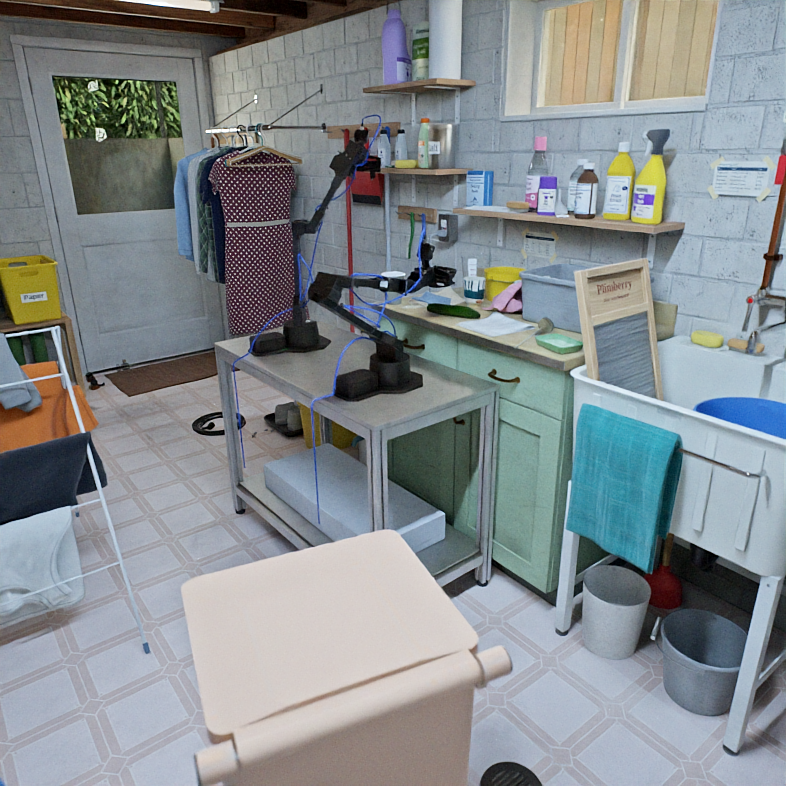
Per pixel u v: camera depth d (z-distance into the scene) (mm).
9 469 1800
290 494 2384
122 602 2139
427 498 2430
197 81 4217
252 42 3851
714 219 1853
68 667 1872
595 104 2231
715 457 1403
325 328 2569
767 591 1403
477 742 1619
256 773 908
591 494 1604
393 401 1820
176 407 3757
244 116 4001
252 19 3806
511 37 2297
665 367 1940
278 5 3481
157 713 1715
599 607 1821
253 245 3476
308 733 876
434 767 1068
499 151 2438
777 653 1889
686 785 1504
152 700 1756
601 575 1967
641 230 1858
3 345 1868
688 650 1826
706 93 1798
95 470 1936
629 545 1544
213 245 3564
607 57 5978
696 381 1884
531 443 1921
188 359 4589
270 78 3649
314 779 960
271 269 3582
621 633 1825
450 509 2314
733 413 1636
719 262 1869
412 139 2806
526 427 1911
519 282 2210
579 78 6258
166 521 2603
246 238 3442
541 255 2381
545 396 1822
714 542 1463
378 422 1682
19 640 1978
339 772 977
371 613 1078
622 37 2098
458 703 1035
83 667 1871
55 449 1866
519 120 2330
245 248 3456
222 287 4720
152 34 3994
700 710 1678
